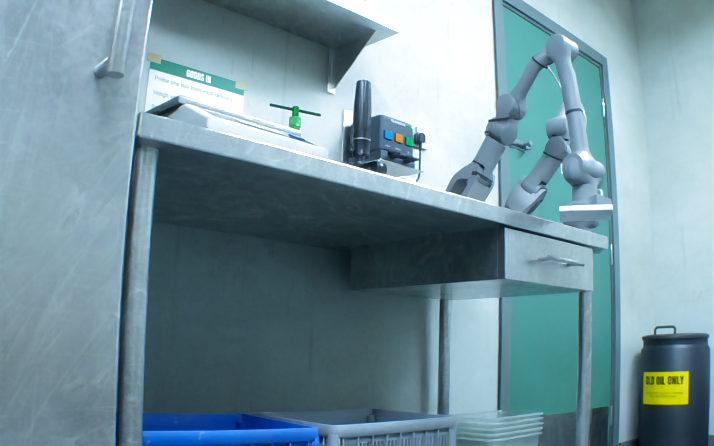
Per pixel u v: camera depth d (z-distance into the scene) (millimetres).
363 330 2156
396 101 2389
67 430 704
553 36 1797
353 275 1984
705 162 3580
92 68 778
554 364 2889
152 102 1745
